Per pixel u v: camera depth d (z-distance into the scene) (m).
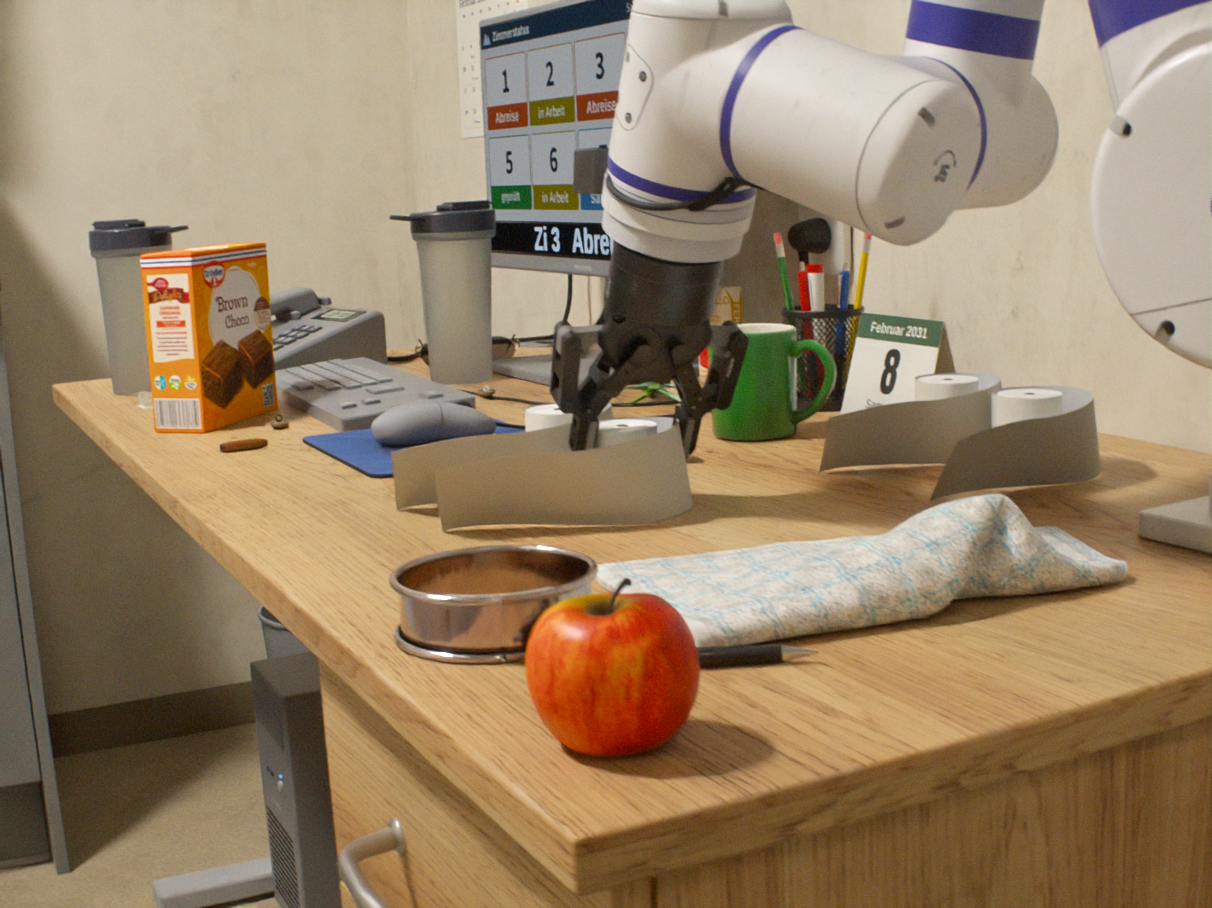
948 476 1.087
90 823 2.388
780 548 0.958
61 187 2.549
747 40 0.916
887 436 1.207
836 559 0.824
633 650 0.626
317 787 1.921
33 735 2.157
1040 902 0.700
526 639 0.782
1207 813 0.746
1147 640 0.765
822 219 1.660
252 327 1.611
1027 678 0.720
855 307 1.512
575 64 1.768
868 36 1.573
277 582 0.950
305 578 0.957
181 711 2.770
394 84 2.790
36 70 2.500
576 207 1.809
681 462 1.087
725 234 0.993
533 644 0.649
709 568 0.925
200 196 2.660
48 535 2.622
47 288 2.563
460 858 0.752
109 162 2.580
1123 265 0.727
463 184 2.624
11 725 2.141
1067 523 1.015
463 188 2.626
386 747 0.842
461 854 0.750
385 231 2.824
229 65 2.648
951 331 1.515
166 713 2.757
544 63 1.836
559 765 0.641
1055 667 0.733
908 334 1.411
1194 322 0.709
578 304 2.272
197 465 1.354
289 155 2.721
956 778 0.650
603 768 0.636
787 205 1.748
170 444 1.470
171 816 2.413
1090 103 1.303
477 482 1.044
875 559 0.818
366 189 2.796
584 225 1.797
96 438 1.626
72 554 2.646
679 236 0.983
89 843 2.313
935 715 0.678
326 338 1.933
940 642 0.780
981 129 0.940
